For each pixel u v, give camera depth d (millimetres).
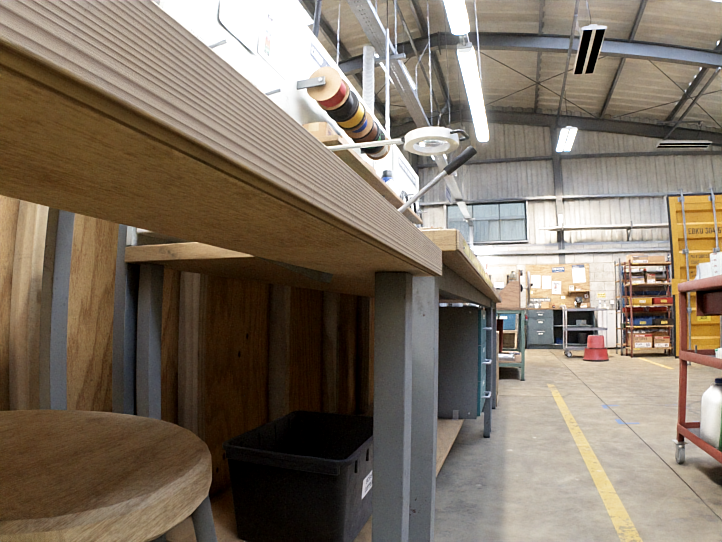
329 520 893
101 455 331
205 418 1598
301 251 381
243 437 1054
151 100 116
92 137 126
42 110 104
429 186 1278
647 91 8744
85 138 126
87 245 1133
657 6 6031
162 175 167
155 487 280
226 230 285
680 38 6638
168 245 894
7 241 901
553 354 8252
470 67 2739
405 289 541
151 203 212
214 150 145
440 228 762
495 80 9906
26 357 866
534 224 10634
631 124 9951
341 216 255
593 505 1556
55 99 99
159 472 309
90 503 240
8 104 98
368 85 3437
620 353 7991
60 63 87
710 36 6272
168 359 1431
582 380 4848
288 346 2060
